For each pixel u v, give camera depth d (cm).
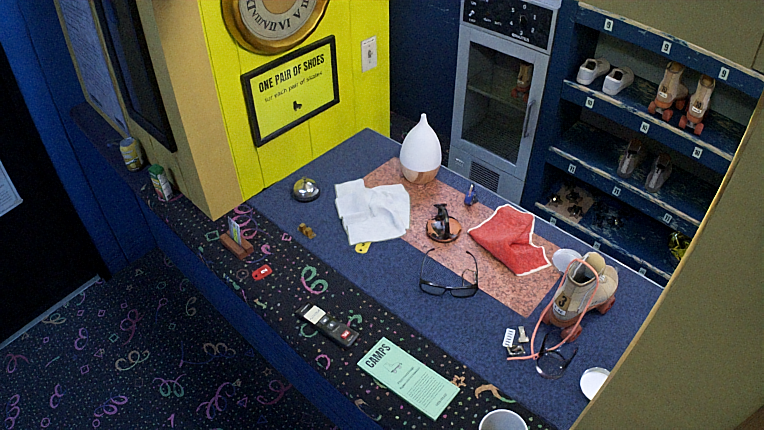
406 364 108.4
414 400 101.9
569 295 101.1
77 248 244.5
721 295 41.6
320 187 154.5
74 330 233.9
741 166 34.5
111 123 184.5
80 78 192.5
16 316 227.2
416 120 365.3
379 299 123.1
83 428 193.7
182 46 109.6
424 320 118.2
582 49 220.9
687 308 45.4
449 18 293.8
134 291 254.3
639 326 113.9
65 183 215.0
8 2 155.0
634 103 207.0
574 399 101.1
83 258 250.2
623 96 211.3
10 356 218.6
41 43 174.7
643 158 234.8
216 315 243.7
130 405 204.7
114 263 259.5
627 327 114.0
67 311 242.8
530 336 113.8
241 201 149.5
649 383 54.4
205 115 124.6
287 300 123.2
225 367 221.9
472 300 122.2
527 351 110.9
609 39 228.0
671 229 256.3
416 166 147.5
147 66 114.8
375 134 174.9
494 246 129.7
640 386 55.8
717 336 43.9
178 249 237.5
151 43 109.3
